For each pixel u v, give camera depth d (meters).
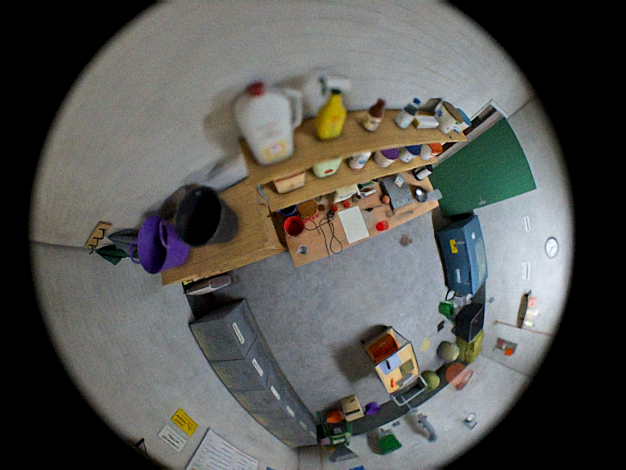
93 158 0.158
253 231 0.838
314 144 0.552
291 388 1.936
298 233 1.356
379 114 0.454
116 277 0.678
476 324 1.633
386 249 2.260
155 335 0.852
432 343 2.038
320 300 2.180
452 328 2.042
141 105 0.183
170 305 1.247
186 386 0.789
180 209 0.601
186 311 1.456
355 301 2.175
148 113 0.225
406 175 1.452
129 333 0.580
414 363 1.361
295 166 0.541
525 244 0.636
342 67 0.333
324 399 1.934
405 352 1.392
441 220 2.317
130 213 0.560
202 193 0.645
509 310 0.834
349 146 0.553
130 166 0.337
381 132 0.565
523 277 0.637
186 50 0.123
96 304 0.371
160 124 0.292
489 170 1.019
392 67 0.318
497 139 0.665
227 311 1.634
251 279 2.211
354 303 2.172
